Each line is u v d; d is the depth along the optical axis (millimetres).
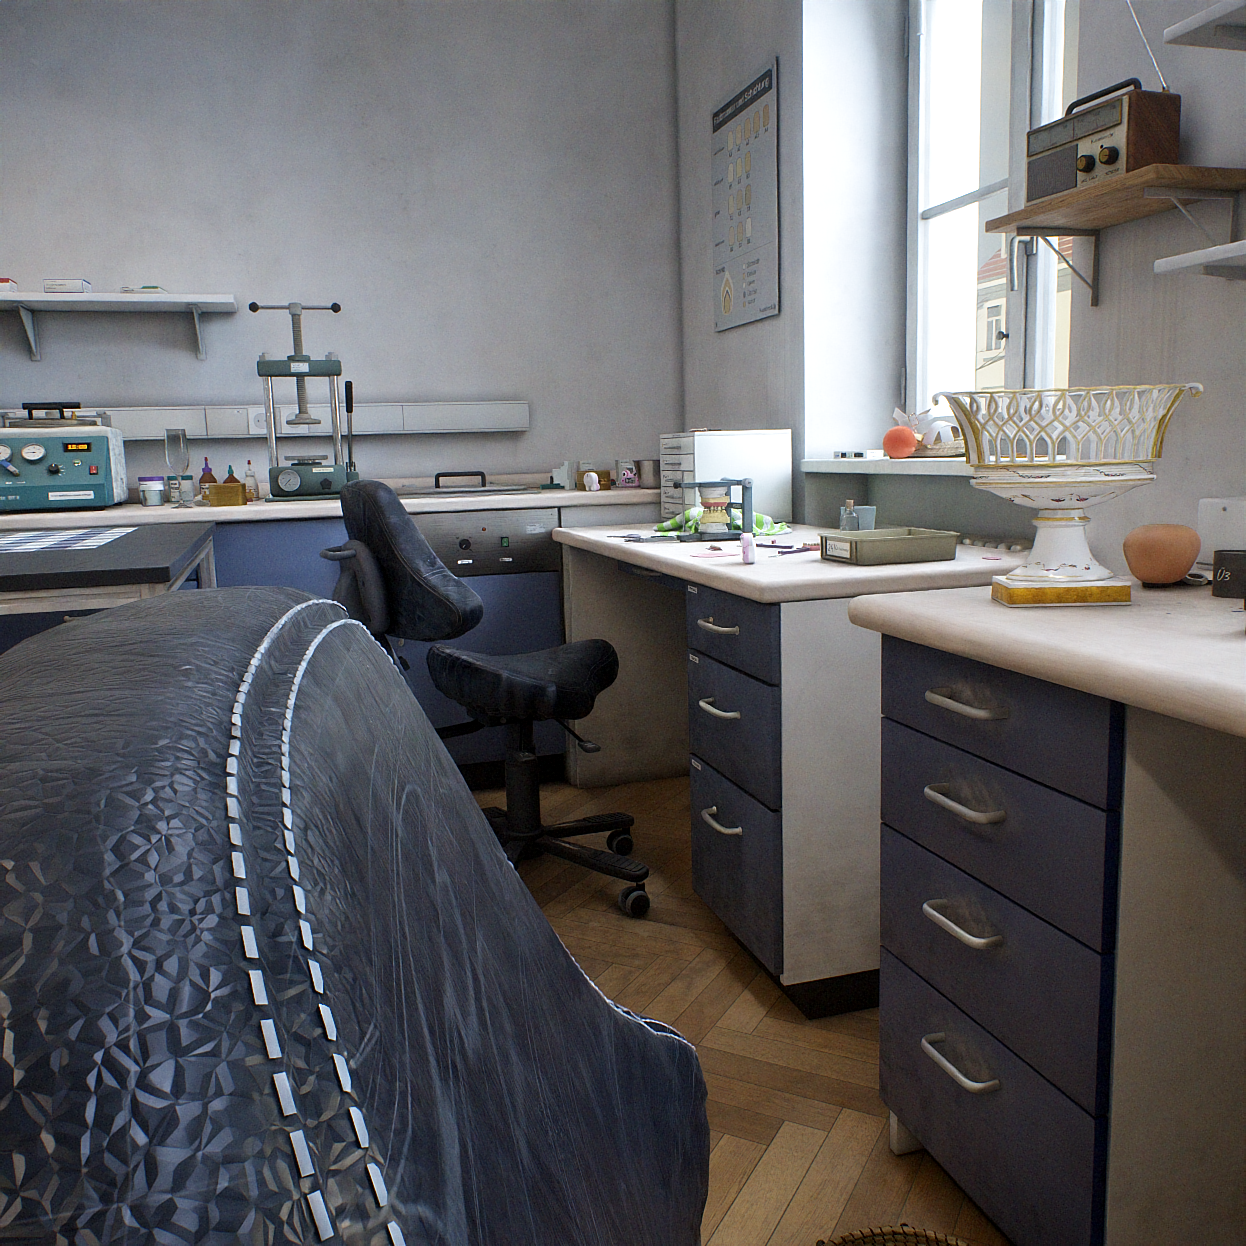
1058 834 1160
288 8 3475
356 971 111
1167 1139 1170
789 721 1873
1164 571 1433
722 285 3565
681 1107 436
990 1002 1302
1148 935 1123
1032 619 1237
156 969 91
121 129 3386
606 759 3385
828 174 3020
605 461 3976
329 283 3621
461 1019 157
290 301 3594
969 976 1340
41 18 3285
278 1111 88
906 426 2731
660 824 3033
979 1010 1325
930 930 1418
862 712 1912
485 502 3199
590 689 2453
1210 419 1744
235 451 3608
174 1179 81
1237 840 1141
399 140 3624
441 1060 130
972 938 1267
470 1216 108
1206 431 1753
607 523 3334
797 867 1916
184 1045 88
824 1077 1798
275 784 127
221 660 155
